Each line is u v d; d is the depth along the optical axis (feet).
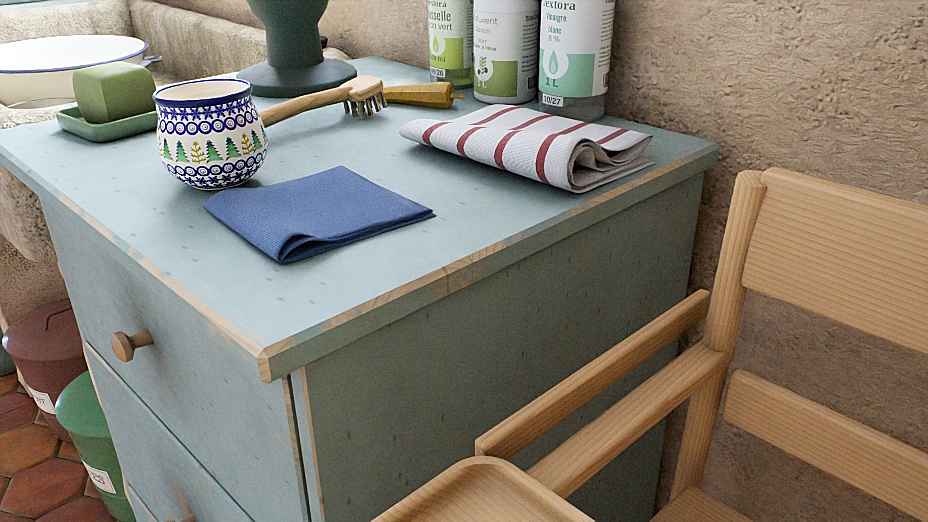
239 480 2.295
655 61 2.871
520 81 3.090
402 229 2.068
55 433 5.583
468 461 1.757
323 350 1.661
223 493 2.491
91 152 2.652
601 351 2.686
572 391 2.007
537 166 2.238
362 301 1.725
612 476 3.127
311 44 3.348
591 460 1.913
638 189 2.388
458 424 2.211
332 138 2.771
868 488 2.133
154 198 2.277
